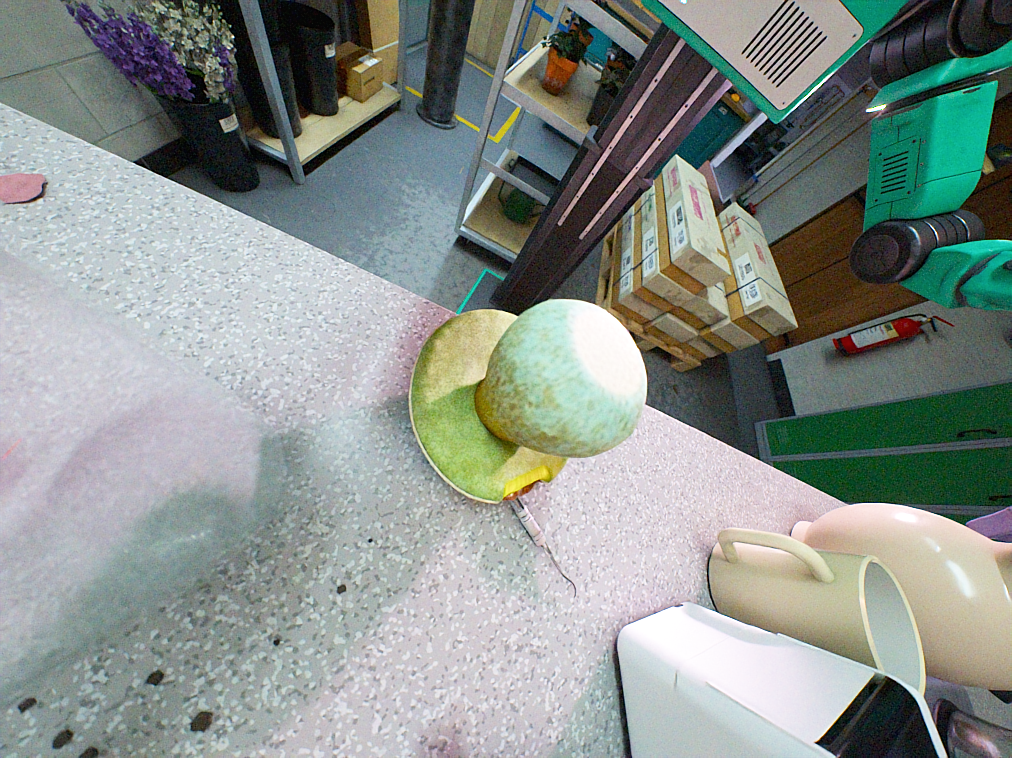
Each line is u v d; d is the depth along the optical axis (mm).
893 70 265
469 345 156
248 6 710
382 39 1562
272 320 166
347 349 177
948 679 163
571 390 85
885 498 1195
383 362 182
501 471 140
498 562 162
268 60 837
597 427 88
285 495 137
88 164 156
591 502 201
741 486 271
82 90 704
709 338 1466
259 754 99
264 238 183
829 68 268
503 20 2247
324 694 114
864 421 1376
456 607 146
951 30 217
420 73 2031
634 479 223
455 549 157
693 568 212
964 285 253
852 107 2443
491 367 110
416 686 127
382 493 154
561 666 153
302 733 106
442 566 151
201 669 103
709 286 1209
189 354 143
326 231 1203
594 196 633
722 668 122
